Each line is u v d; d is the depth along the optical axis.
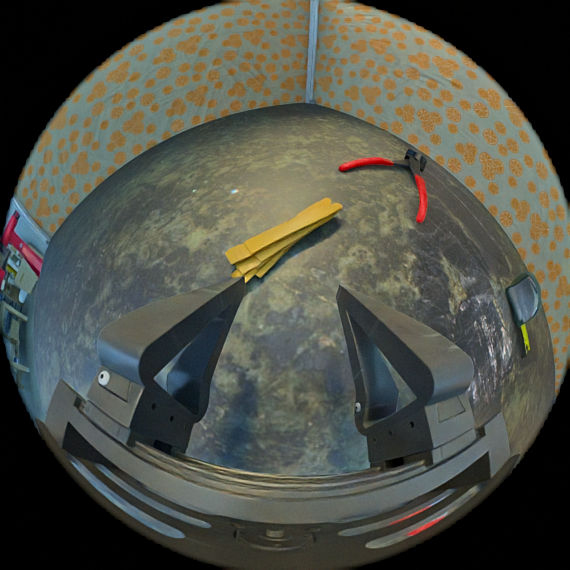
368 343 0.078
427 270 0.169
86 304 0.144
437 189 0.247
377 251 0.177
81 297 0.148
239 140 0.292
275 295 0.155
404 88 0.220
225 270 0.165
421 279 0.164
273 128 0.321
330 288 0.159
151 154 0.310
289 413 0.116
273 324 0.145
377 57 0.178
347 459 0.097
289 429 0.111
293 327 0.144
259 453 0.101
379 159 0.241
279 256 0.164
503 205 0.202
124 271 0.164
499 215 0.227
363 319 0.072
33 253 0.290
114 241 0.185
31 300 0.883
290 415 0.116
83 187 0.247
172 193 0.220
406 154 0.257
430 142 0.292
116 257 0.173
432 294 0.157
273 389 0.124
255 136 0.299
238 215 0.194
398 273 0.166
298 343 0.139
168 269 0.165
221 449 0.100
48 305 0.135
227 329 0.086
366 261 0.171
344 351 0.136
